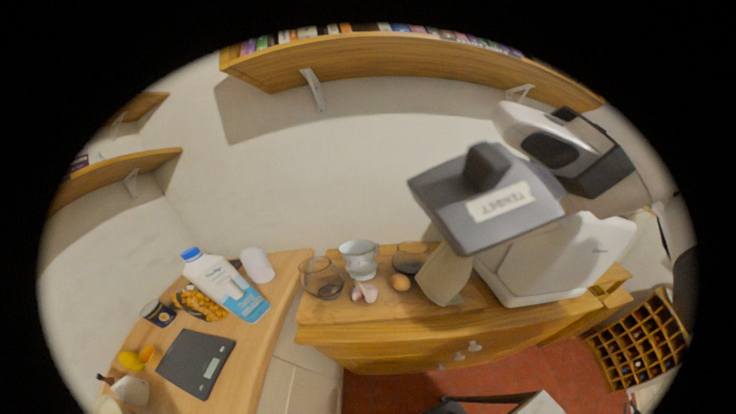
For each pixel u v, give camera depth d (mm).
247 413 184
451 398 614
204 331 323
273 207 475
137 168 186
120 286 249
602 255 168
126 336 235
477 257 392
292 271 494
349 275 440
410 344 359
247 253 469
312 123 280
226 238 558
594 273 207
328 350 398
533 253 214
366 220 528
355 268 381
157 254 381
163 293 390
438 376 886
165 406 151
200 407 171
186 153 272
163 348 273
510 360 872
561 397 547
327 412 527
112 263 223
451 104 224
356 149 346
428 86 186
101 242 179
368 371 740
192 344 274
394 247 576
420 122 279
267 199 451
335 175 406
